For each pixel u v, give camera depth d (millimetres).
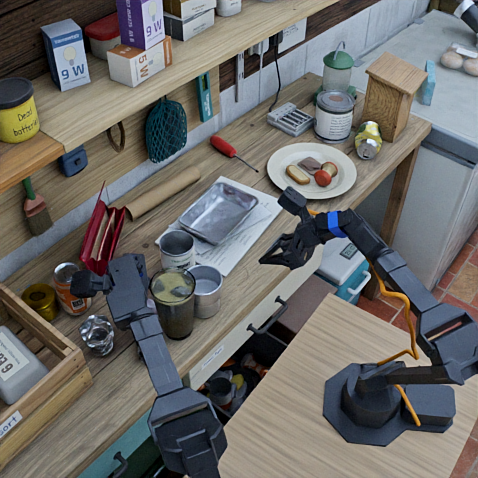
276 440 1181
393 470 1125
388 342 1353
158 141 1397
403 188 1861
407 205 1995
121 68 1019
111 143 1303
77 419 1018
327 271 1950
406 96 1524
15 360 1017
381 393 1166
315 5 1308
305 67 1927
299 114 1684
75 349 976
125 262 943
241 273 1269
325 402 1234
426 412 1161
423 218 1978
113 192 1459
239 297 1222
